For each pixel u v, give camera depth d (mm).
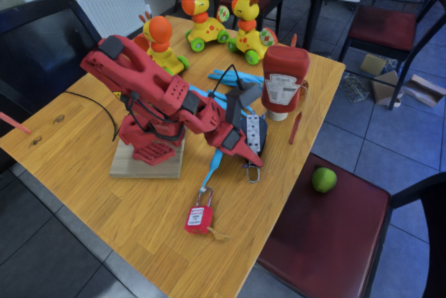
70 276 984
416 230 1011
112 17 1721
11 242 1088
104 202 408
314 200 670
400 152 1254
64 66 876
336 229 624
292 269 572
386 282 904
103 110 546
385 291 887
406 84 1566
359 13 1303
